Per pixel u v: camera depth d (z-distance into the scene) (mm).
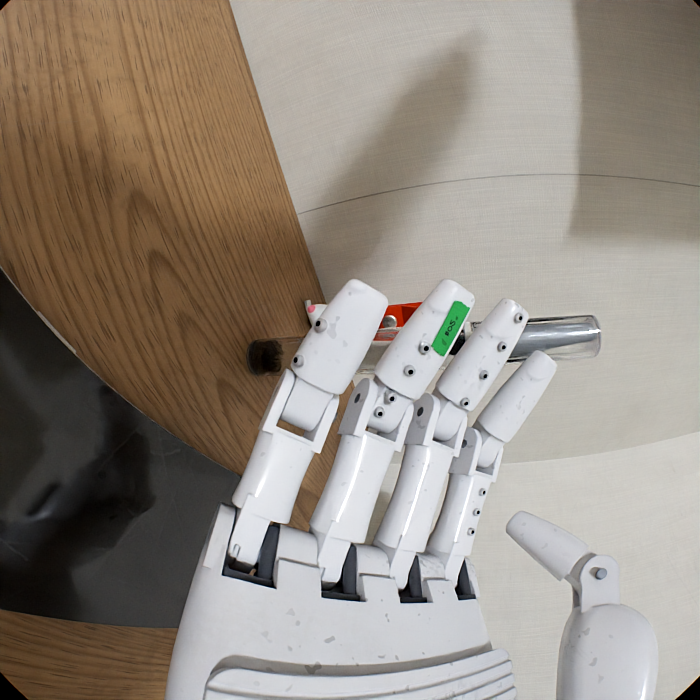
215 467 93
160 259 86
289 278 168
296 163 160
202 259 106
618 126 85
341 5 88
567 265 148
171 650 51
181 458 80
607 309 152
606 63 64
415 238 171
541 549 55
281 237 162
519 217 143
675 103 54
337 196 168
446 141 131
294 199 176
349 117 136
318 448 61
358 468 63
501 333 70
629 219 114
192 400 98
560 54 74
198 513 81
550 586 145
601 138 95
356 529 58
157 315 85
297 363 59
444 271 178
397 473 307
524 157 122
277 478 56
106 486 52
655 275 123
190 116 89
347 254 190
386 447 67
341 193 166
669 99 55
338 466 65
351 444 66
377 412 68
